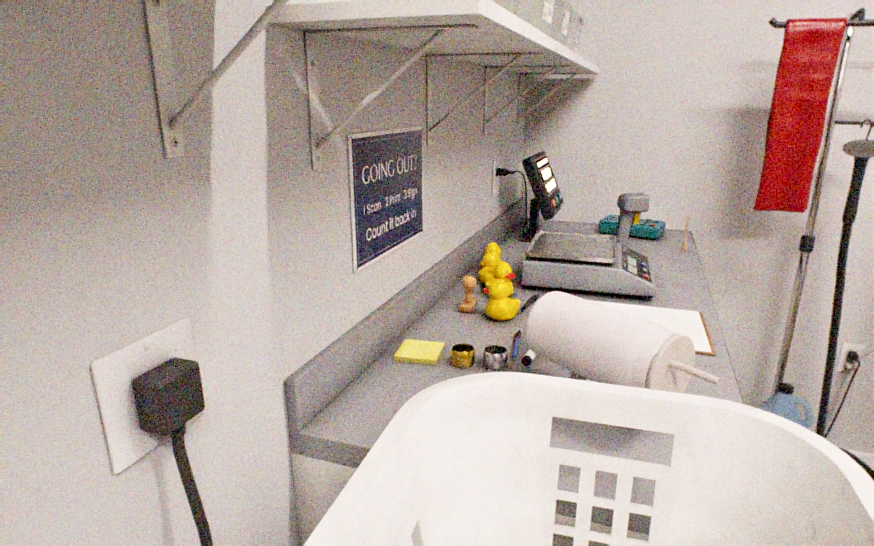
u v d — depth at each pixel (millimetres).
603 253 1380
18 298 426
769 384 2094
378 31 707
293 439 801
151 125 525
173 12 534
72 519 490
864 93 1743
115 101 486
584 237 1537
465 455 538
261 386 732
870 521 364
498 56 1176
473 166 1536
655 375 710
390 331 1064
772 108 1633
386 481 417
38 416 451
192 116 571
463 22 650
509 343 1086
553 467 545
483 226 1702
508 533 560
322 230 834
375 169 968
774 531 462
